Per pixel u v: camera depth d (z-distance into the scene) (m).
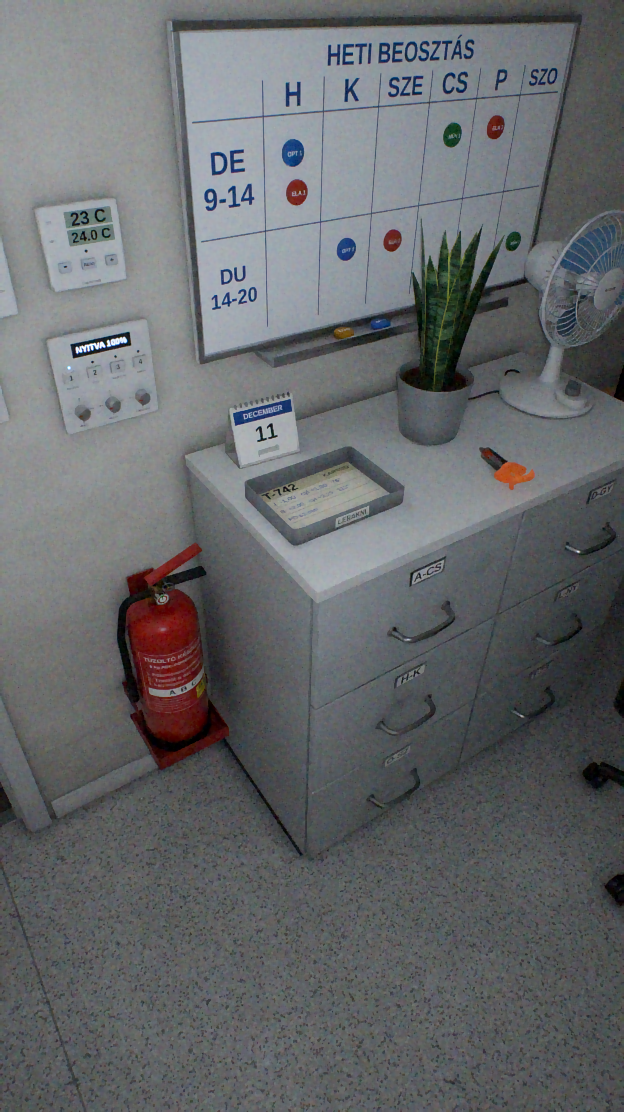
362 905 1.638
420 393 1.348
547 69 1.356
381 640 1.285
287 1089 1.366
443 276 1.235
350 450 1.360
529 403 1.536
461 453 1.411
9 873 1.678
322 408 1.534
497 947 1.573
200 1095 1.356
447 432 1.412
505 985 1.514
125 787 1.858
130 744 1.797
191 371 1.304
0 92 0.919
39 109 0.953
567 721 2.047
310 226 1.260
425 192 1.356
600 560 1.636
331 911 1.626
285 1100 1.353
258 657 1.445
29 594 1.376
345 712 1.356
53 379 1.168
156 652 1.433
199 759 1.927
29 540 1.310
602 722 2.047
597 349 1.985
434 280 1.250
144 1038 1.427
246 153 1.126
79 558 1.395
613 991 1.508
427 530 1.218
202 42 1.004
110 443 1.293
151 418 1.312
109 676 1.621
